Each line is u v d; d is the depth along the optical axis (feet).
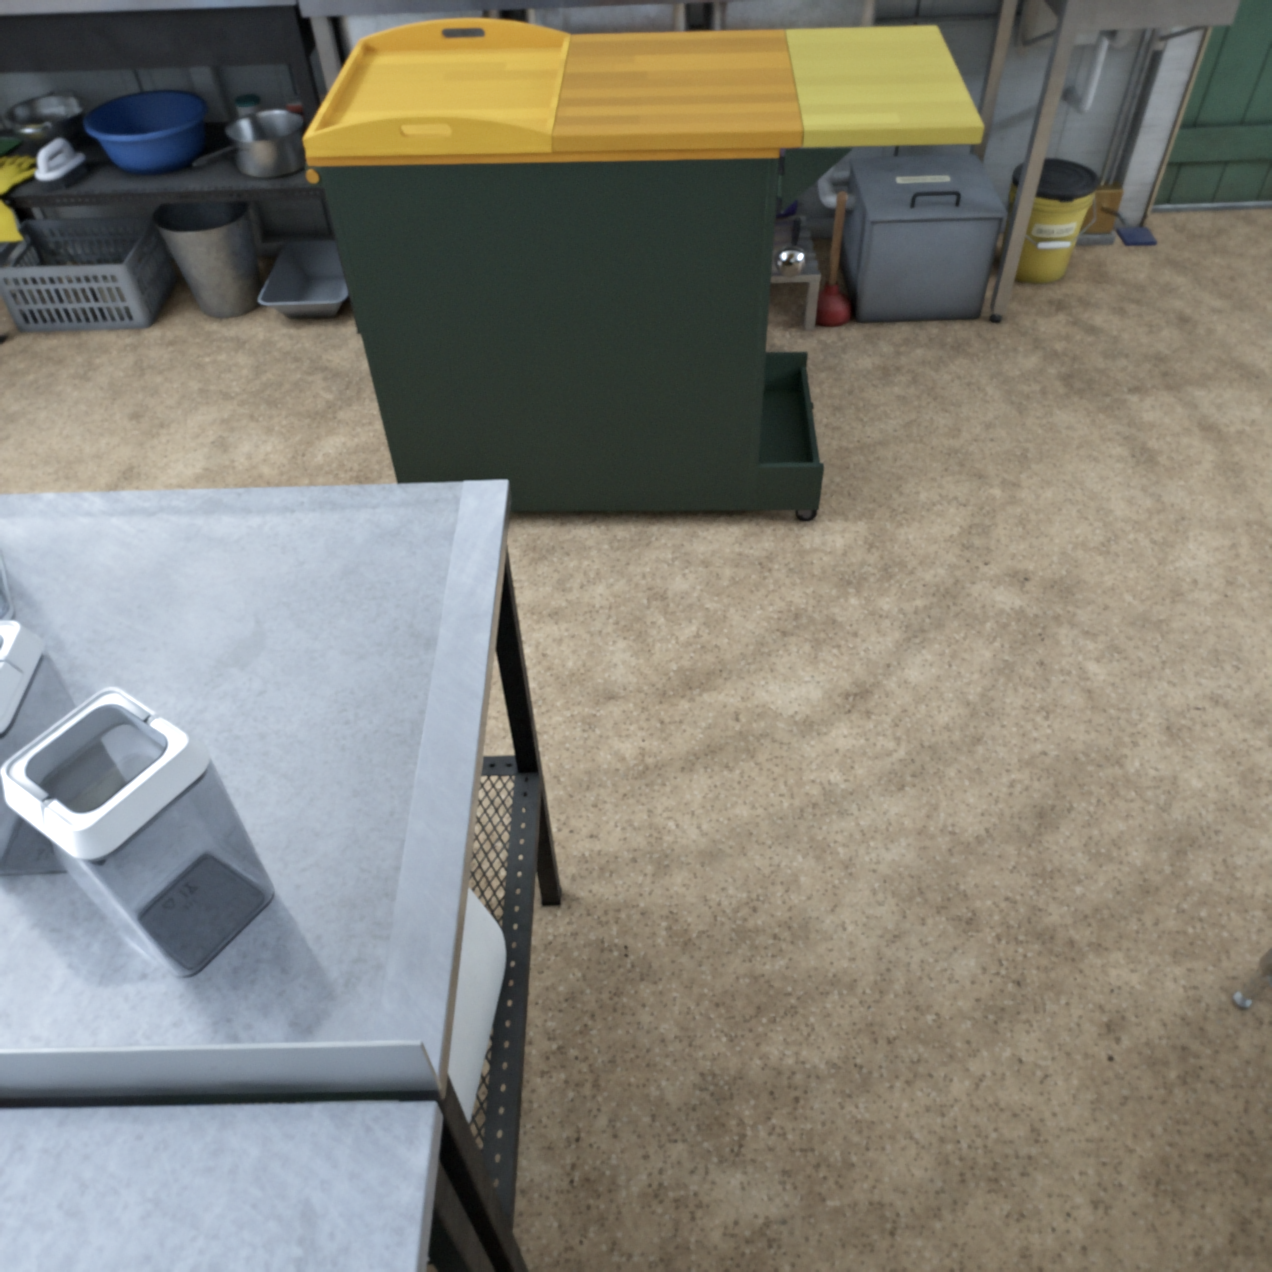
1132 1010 5.555
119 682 3.377
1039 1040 5.464
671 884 6.136
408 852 2.917
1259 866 6.098
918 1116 5.230
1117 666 7.140
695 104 6.266
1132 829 6.287
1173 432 8.834
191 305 10.732
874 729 6.846
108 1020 2.625
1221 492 8.304
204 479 8.816
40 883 2.893
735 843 6.306
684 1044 5.506
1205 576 7.687
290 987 2.668
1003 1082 5.328
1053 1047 5.438
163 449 9.113
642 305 6.815
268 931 2.774
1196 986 5.632
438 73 6.885
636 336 6.979
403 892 2.834
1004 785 6.525
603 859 6.261
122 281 10.096
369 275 6.721
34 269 10.006
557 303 6.823
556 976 5.779
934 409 9.156
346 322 10.421
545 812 5.387
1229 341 9.712
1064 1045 5.443
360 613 3.552
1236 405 9.056
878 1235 4.884
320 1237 2.283
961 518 8.195
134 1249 2.280
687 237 6.475
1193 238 11.008
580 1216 4.976
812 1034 5.521
